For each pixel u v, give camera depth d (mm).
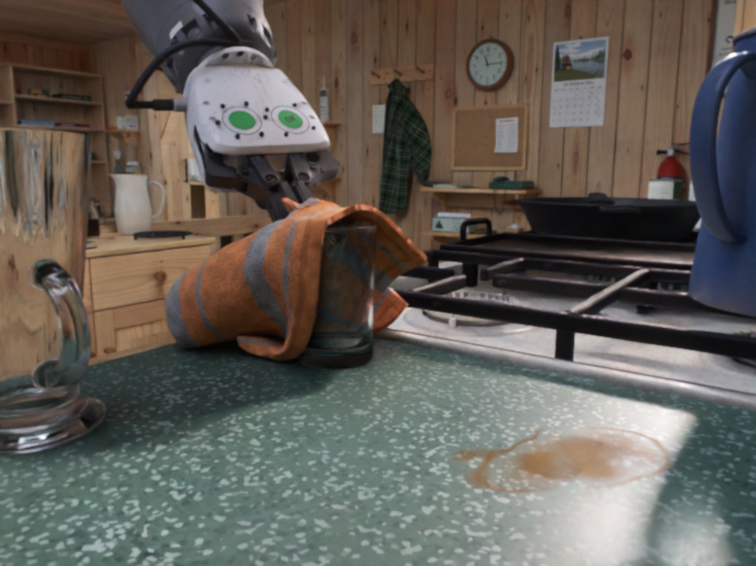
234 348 447
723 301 416
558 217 881
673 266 608
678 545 211
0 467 265
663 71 2889
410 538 215
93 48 5551
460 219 3447
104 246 1798
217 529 220
